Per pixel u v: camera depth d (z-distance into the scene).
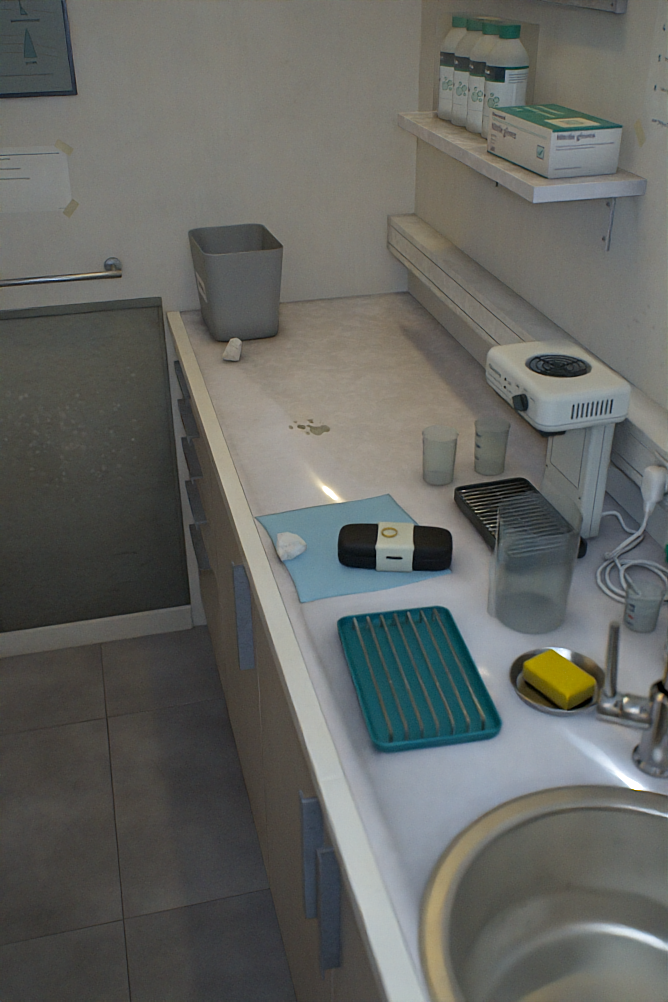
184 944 1.945
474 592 1.370
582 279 1.619
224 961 1.913
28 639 2.693
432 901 0.938
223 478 1.654
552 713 1.148
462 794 1.055
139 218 2.237
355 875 0.967
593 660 1.243
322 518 1.540
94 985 1.873
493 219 1.935
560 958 1.062
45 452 2.452
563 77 1.593
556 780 1.071
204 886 2.063
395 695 1.152
